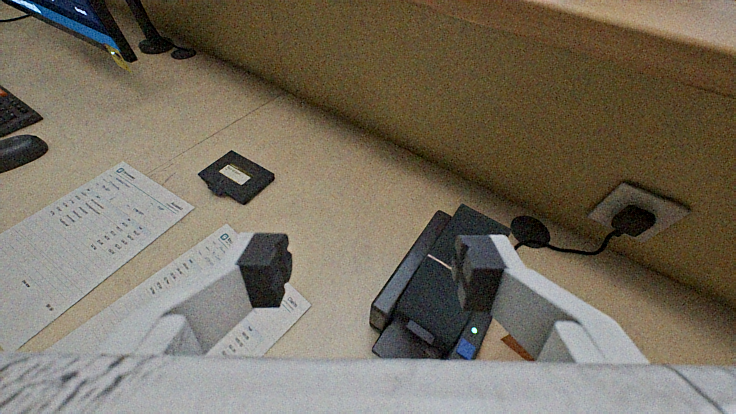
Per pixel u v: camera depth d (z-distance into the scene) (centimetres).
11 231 46.5
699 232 40.1
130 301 40.7
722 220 37.6
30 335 37.5
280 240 8.8
